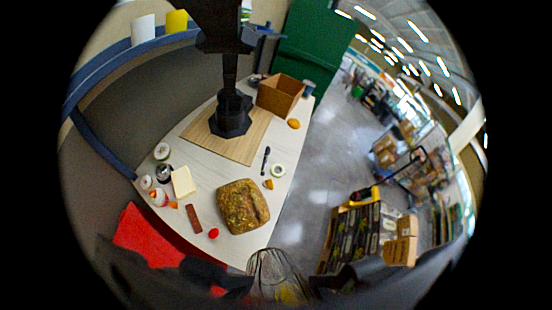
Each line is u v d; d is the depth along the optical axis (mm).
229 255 265
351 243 726
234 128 507
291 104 571
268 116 630
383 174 1722
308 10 568
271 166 479
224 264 369
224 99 417
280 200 410
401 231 515
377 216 643
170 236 301
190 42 279
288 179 465
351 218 922
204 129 482
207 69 472
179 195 296
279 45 961
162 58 220
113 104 124
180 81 366
